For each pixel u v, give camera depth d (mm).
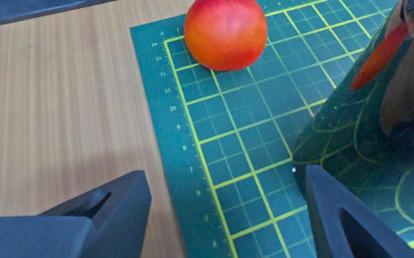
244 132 198
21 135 198
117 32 250
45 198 175
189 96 213
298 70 226
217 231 164
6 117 205
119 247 91
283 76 223
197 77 222
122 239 94
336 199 98
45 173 184
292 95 214
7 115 206
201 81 220
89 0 262
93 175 184
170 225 168
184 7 268
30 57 235
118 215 93
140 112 209
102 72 228
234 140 195
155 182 182
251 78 222
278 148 192
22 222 78
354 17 258
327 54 235
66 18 259
